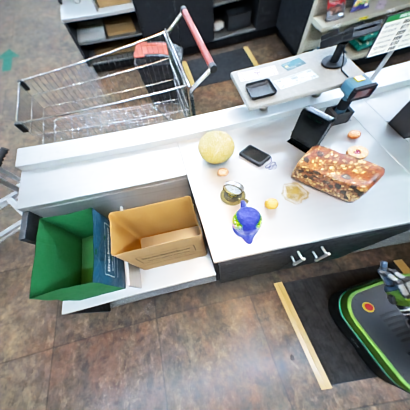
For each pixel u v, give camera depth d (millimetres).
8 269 1746
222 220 859
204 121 1083
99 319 1521
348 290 1326
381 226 801
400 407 1233
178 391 1317
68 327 1518
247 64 2718
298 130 950
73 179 1019
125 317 1511
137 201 1106
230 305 1487
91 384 1371
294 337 1384
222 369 1342
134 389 1340
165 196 1119
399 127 979
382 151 949
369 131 1004
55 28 3431
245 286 1533
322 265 1562
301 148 992
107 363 1407
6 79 2928
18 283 1688
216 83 2620
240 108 1103
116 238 871
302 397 1268
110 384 1361
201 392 1306
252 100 938
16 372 1438
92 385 1368
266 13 2704
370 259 1560
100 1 2407
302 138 960
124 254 808
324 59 997
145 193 1054
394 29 908
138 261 936
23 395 1384
